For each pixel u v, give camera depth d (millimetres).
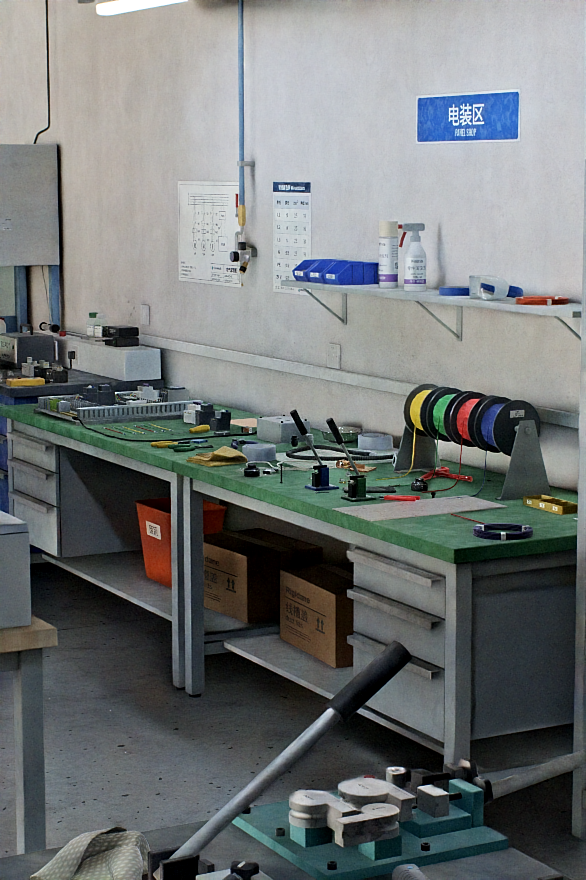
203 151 7793
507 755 5143
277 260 7284
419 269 6208
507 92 5875
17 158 9064
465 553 4834
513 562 4954
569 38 5586
